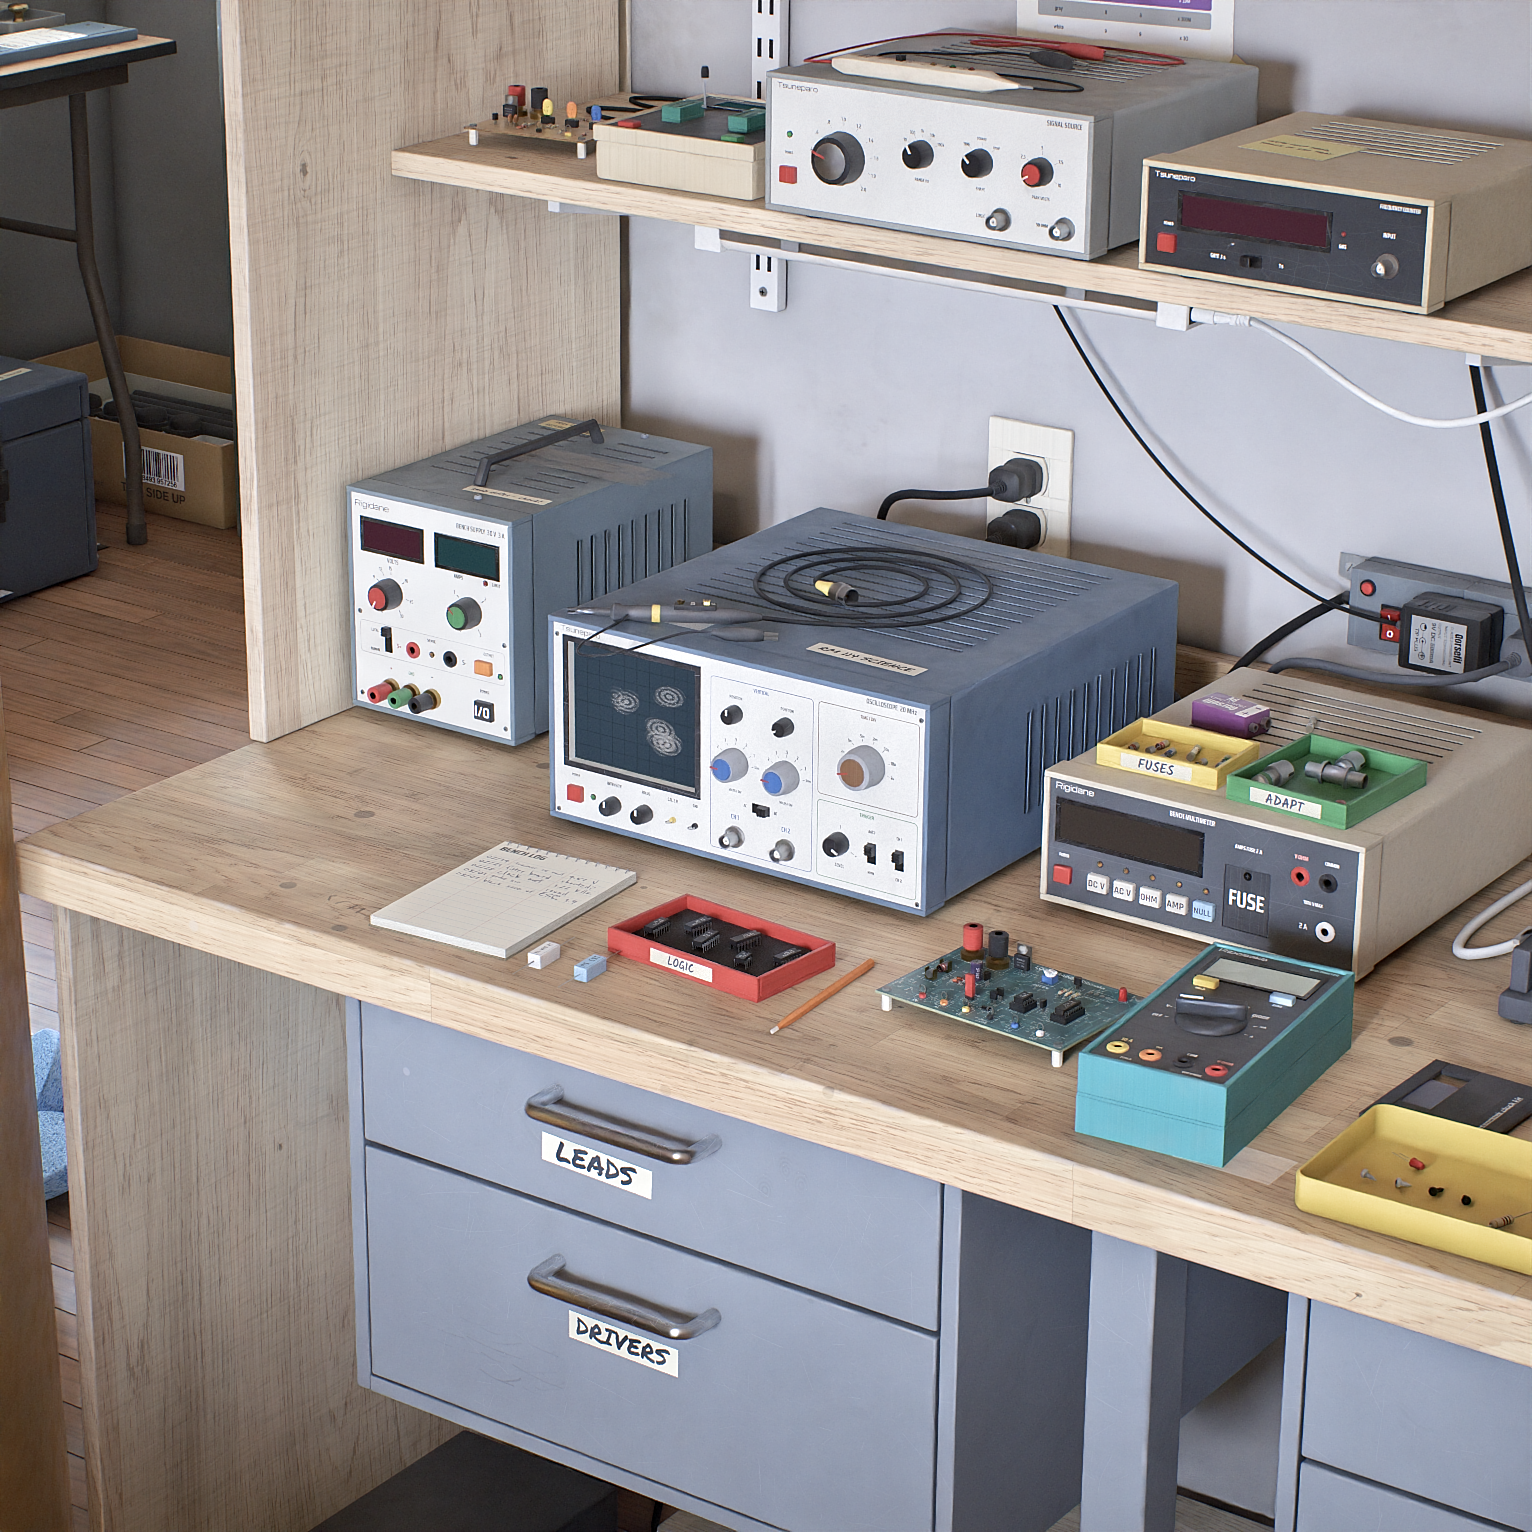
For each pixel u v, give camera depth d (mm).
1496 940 2470
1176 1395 2266
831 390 2961
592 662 2589
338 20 2688
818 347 2957
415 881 2547
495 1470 2976
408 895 2506
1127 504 2837
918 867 2473
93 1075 2698
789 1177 2341
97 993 2684
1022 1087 2261
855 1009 2362
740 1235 2377
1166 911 2457
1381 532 2723
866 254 2578
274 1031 2851
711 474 2895
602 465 2837
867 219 2519
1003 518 2862
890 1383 2341
